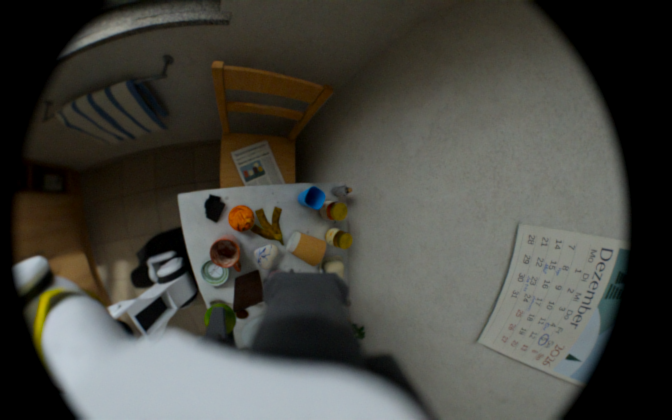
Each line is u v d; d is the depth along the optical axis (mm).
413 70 248
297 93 397
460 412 151
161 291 328
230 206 413
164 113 354
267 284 180
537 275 101
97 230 446
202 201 369
